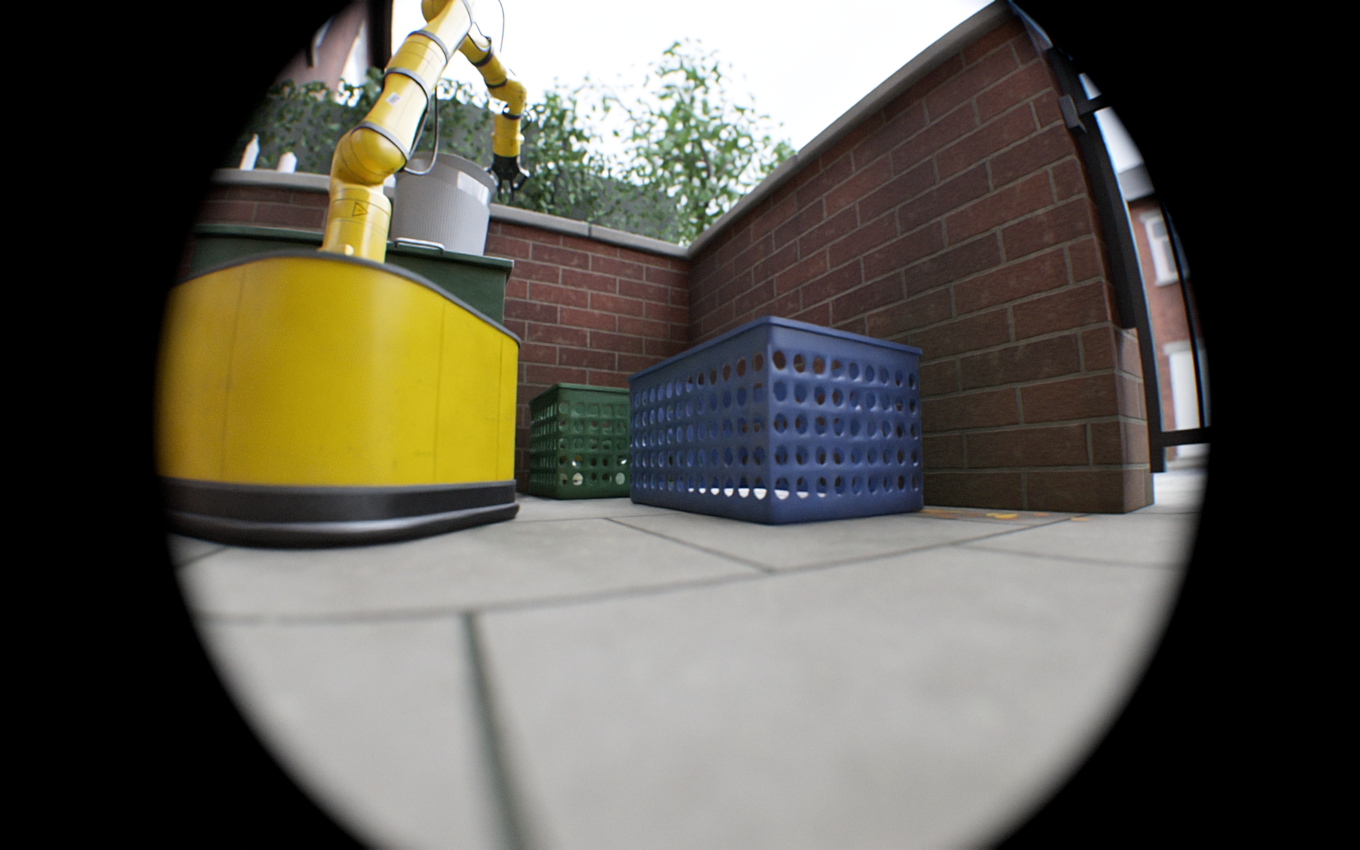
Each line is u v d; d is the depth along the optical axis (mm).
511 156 1233
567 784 109
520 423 1569
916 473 810
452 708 144
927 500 927
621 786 109
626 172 2212
